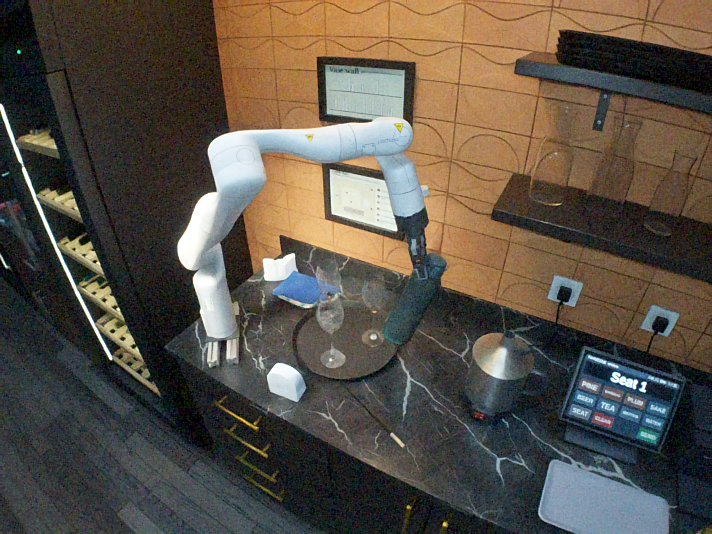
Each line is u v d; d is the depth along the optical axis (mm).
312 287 1394
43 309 2112
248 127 1369
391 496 955
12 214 1382
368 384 1069
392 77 1010
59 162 1516
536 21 777
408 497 912
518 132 929
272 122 1303
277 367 1002
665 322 921
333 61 1054
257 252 1707
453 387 1054
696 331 913
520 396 966
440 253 1234
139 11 961
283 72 1179
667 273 892
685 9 612
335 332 1227
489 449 896
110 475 1671
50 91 833
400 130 745
